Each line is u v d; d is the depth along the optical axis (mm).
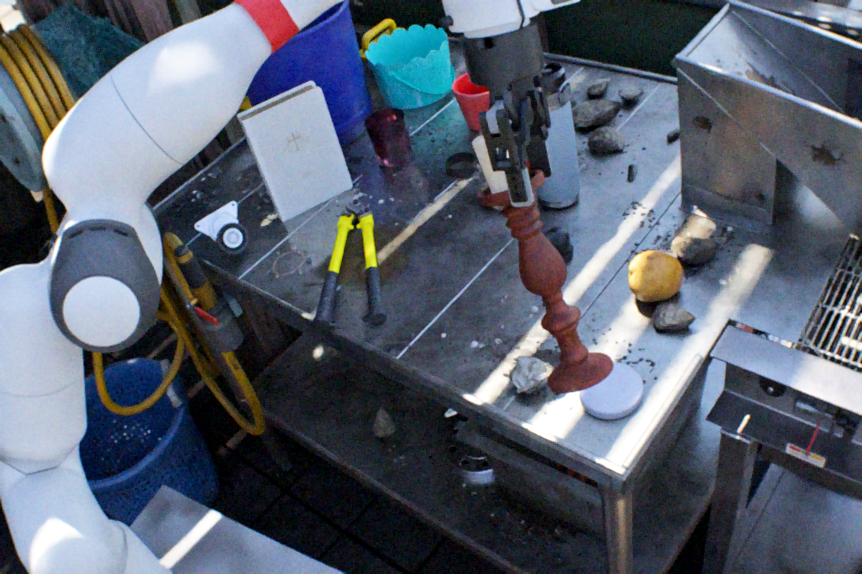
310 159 1473
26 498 765
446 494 1665
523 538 1544
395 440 1804
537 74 787
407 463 1748
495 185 783
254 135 1391
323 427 1879
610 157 1444
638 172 1392
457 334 1194
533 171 805
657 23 3223
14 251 3547
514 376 1076
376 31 1918
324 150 1477
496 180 780
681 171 1275
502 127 694
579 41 3613
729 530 1292
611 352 1100
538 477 1401
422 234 1393
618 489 969
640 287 1115
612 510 1051
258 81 1555
